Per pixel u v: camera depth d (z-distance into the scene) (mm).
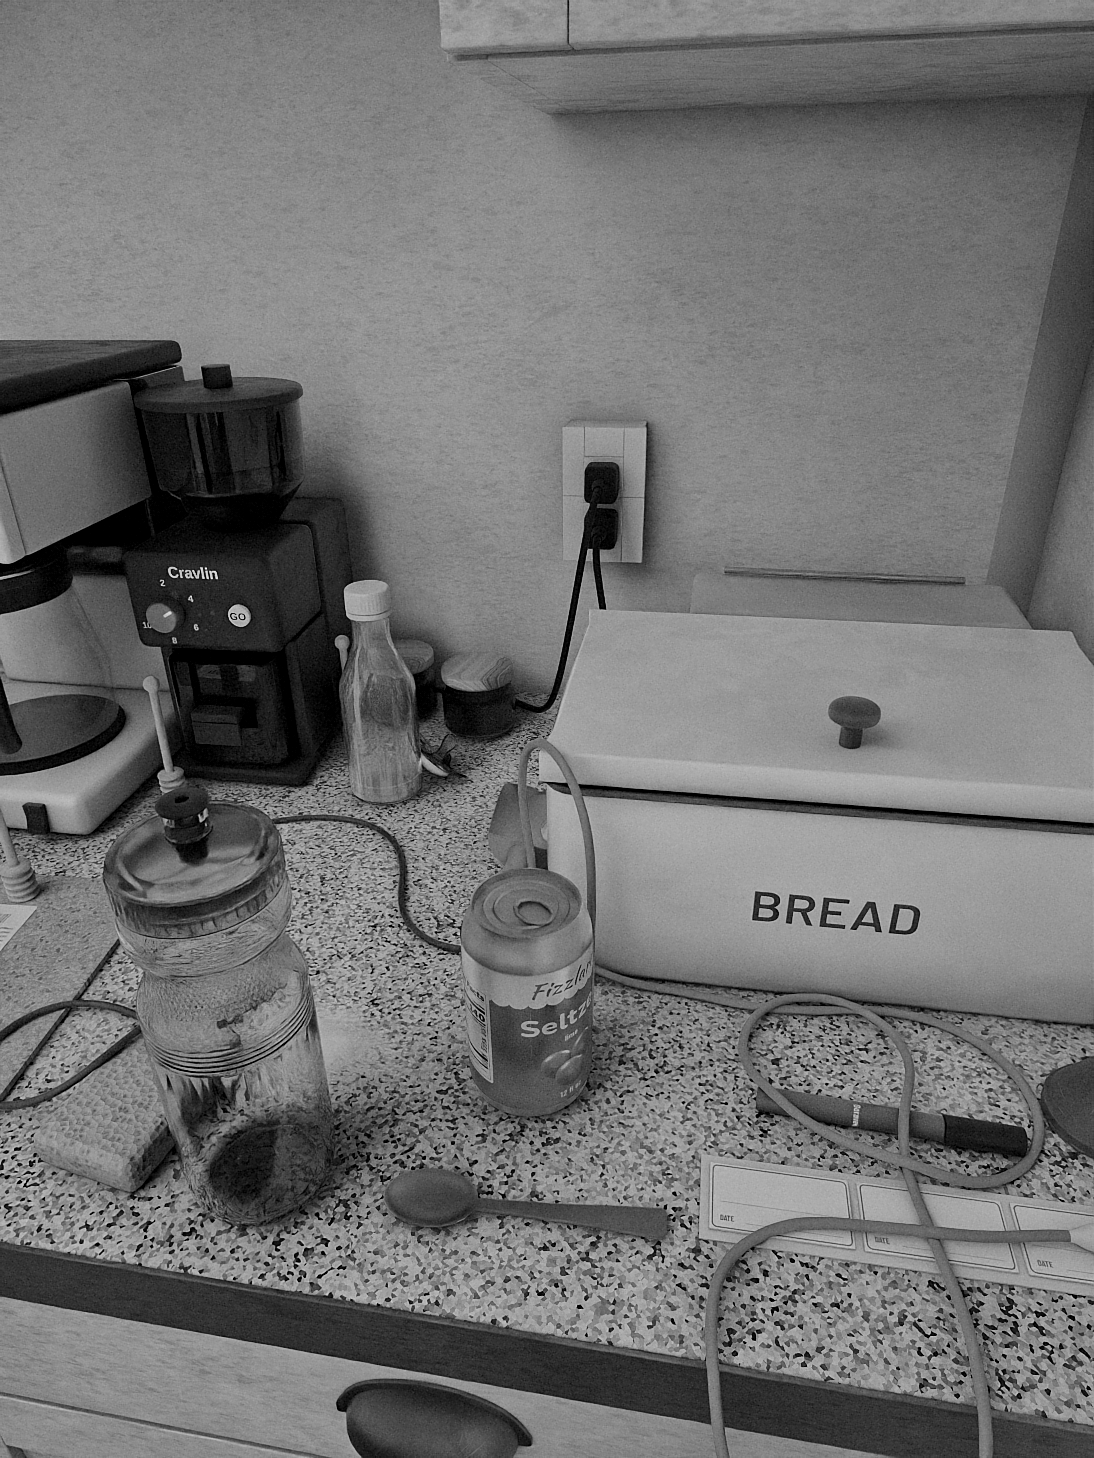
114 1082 507
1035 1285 424
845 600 751
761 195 730
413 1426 473
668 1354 403
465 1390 479
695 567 875
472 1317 417
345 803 785
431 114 743
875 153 705
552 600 914
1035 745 529
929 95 648
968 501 808
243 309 837
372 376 845
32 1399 572
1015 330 743
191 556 721
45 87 781
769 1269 434
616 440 801
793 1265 435
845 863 531
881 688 595
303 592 780
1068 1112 490
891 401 782
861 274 743
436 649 960
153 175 798
